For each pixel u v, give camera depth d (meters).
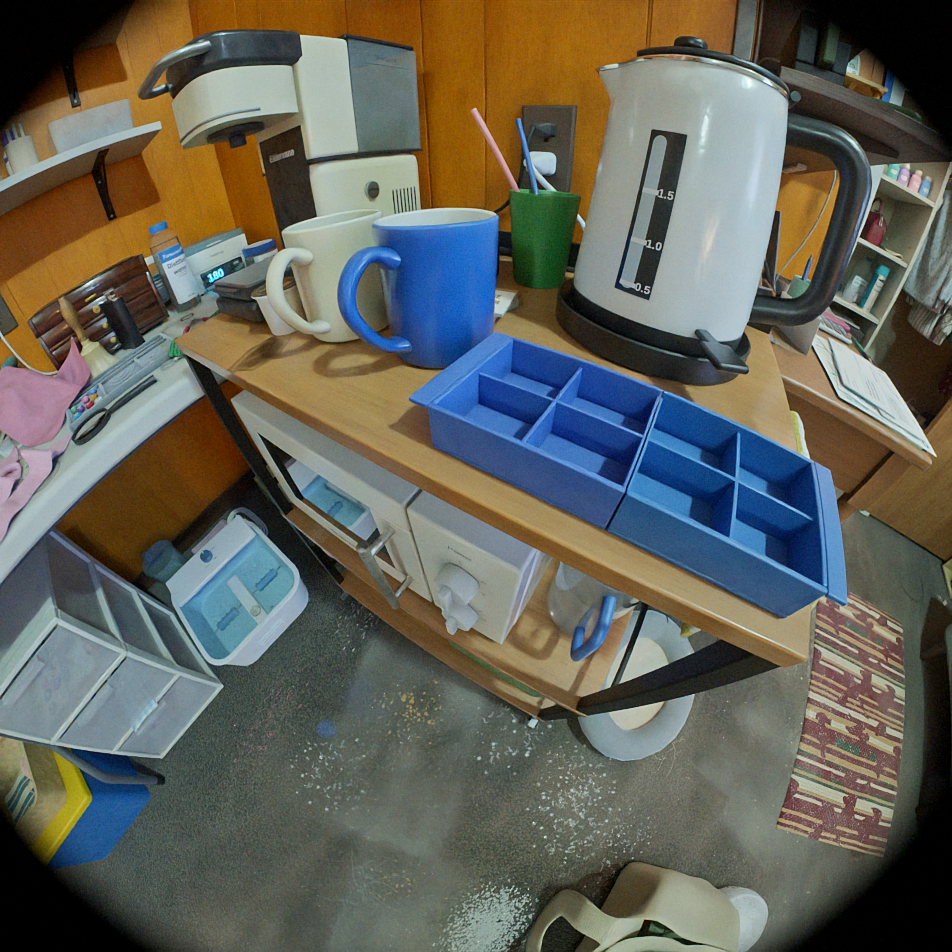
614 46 0.193
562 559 0.149
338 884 0.425
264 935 0.298
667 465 0.150
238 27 0.283
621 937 0.258
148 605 0.850
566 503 0.148
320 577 0.960
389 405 0.205
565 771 0.614
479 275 0.187
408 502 0.293
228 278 0.308
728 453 0.155
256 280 0.280
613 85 0.144
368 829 0.525
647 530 0.129
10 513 0.204
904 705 0.482
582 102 0.258
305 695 0.732
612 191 0.180
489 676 0.678
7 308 0.319
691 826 0.476
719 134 0.114
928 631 0.606
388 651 0.822
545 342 0.255
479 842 0.512
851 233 0.122
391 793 0.587
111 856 0.312
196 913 0.290
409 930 0.361
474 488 0.162
